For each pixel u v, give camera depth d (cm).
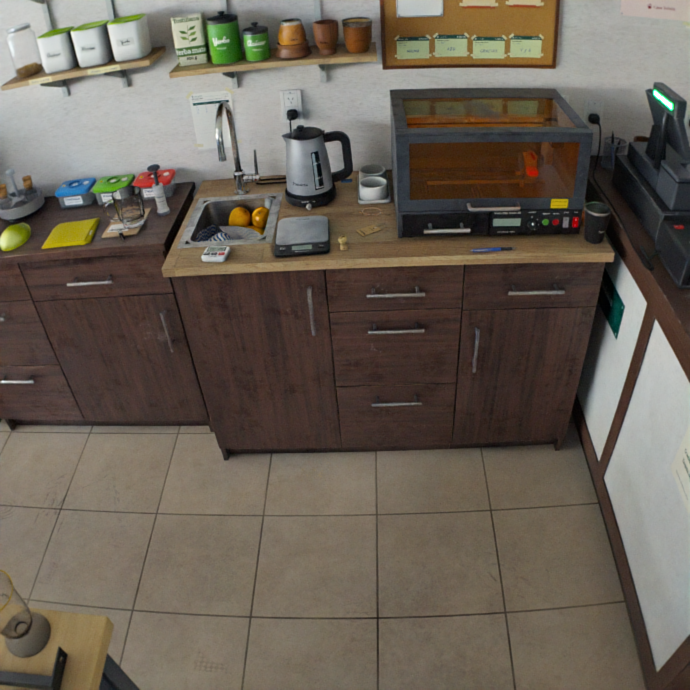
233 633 185.0
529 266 178.6
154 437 252.6
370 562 202.6
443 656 174.7
